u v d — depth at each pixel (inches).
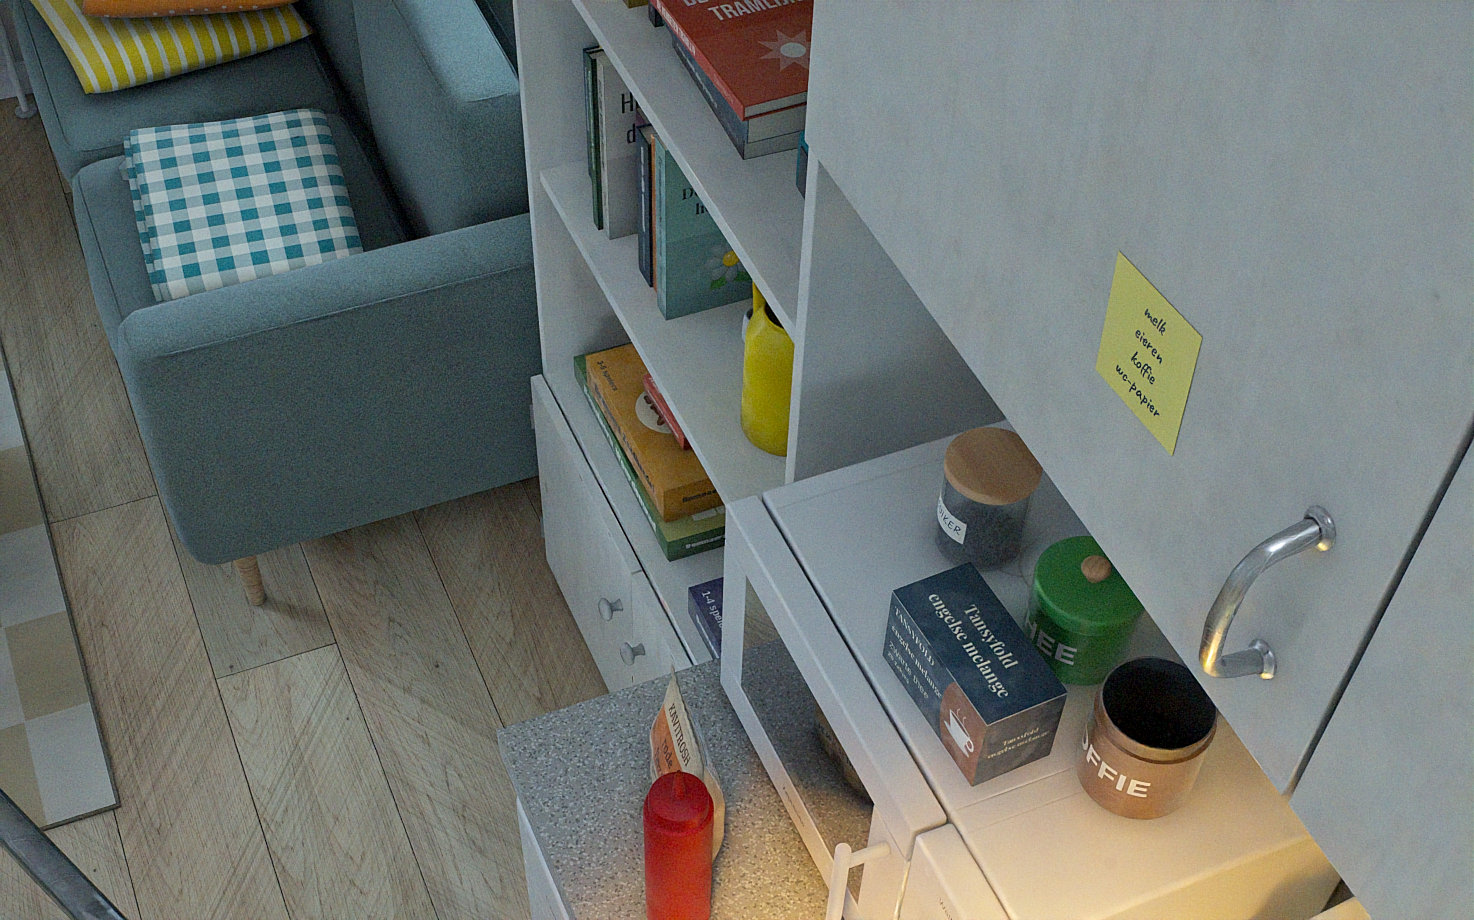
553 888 61.02
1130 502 36.77
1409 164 26.02
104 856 99.07
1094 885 47.20
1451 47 24.55
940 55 38.62
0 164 136.61
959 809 48.56
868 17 41.38
